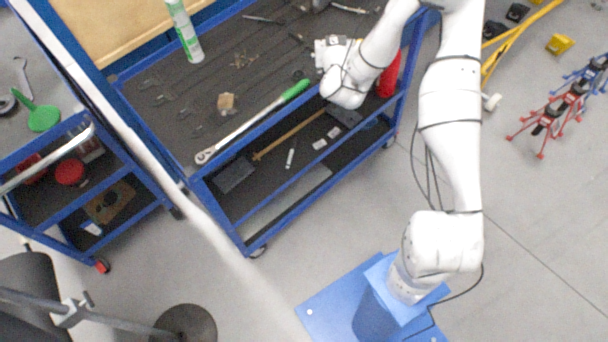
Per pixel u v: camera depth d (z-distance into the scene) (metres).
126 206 1.708
